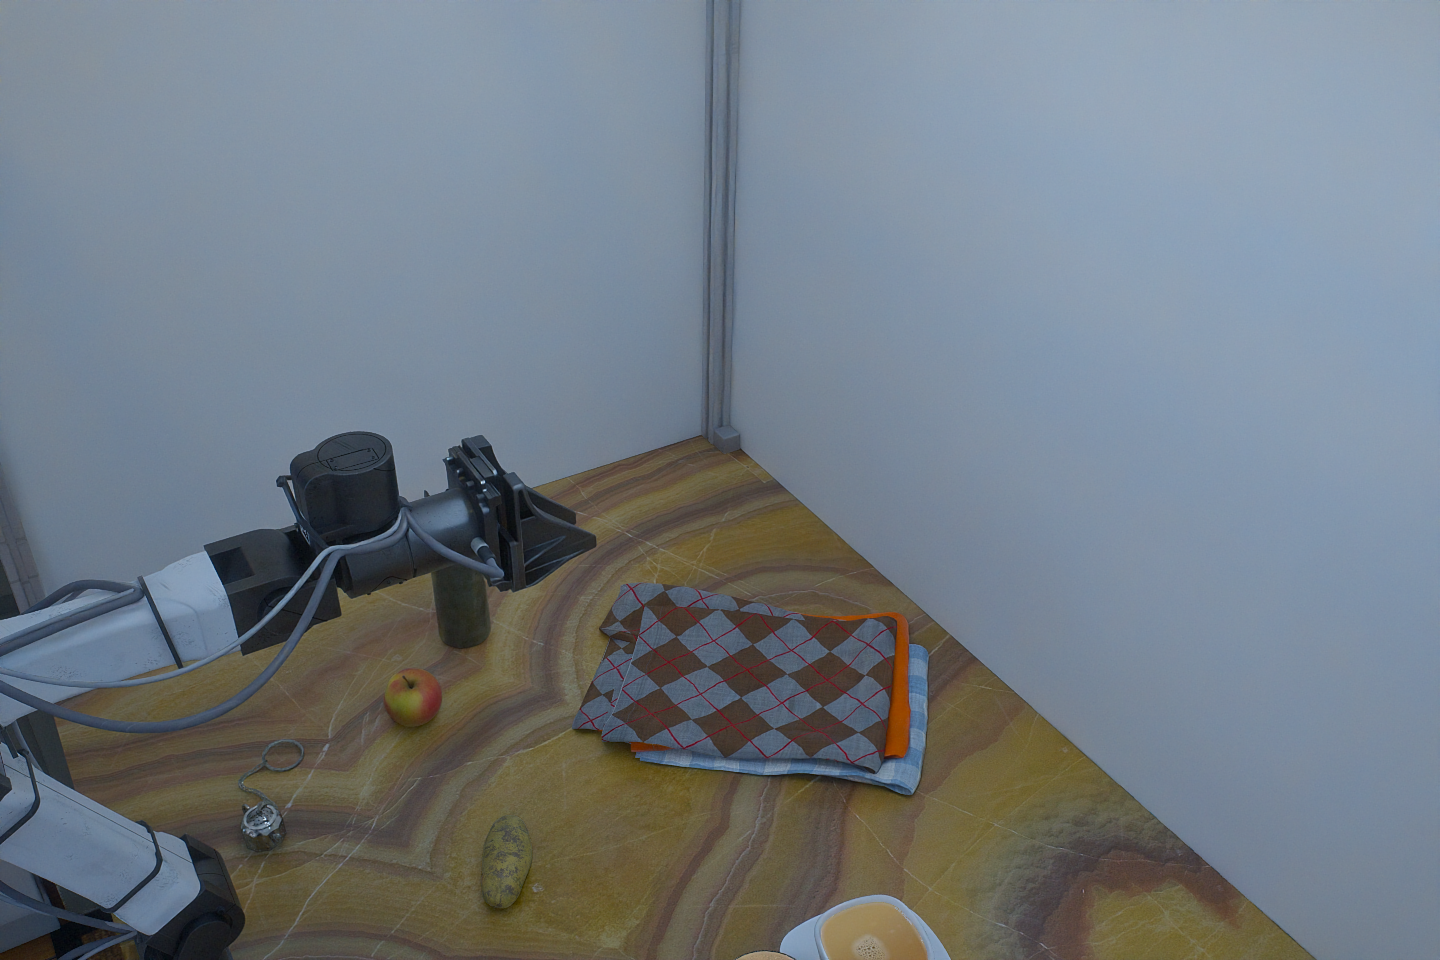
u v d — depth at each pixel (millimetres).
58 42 1234
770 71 1548
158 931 1051
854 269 1519
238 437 1530
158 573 953
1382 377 981
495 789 1358
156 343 1424
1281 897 1225
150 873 1028
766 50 1543
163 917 1047
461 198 1529
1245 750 1210
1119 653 1319
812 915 1239
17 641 872
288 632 967
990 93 1247
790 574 1654
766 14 1522
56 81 1249
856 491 1653
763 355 1753
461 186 1521
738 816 1335
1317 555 1078
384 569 998
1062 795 1366
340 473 943
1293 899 1212
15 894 1068
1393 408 980
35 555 1471
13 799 924
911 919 1162
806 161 1538
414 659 1515
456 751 1400
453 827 1316
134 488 1493
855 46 1400
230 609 938
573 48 1510
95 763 1376
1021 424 1346
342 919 1225
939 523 1520
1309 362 1031
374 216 1483
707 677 1459
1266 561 1125
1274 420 1076
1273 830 1209
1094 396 1245
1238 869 1263
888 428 1553
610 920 1230
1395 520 1006
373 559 992
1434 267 922
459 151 1498
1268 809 1207
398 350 1584
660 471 1835
